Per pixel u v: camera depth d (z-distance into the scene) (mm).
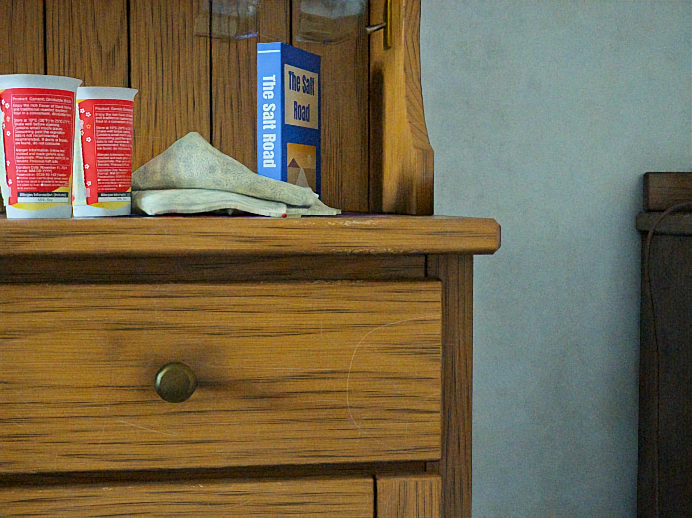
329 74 1187
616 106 1265
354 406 789
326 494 791
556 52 1251
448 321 815
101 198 857
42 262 774
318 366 784
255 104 1179
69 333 760
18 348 756
